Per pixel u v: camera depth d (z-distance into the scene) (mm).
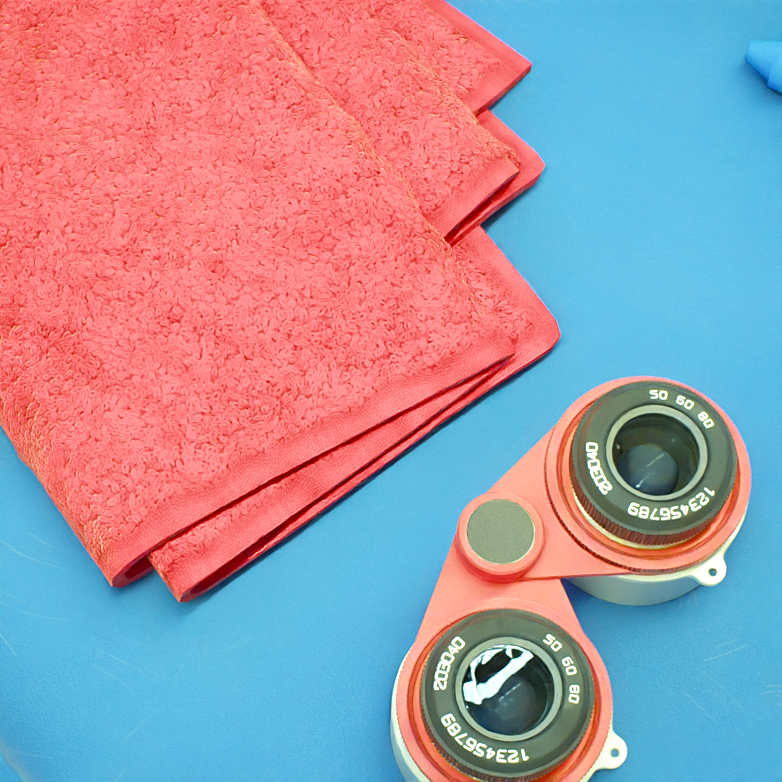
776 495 481
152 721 458
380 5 520
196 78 487
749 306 500
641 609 470
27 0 495
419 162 488
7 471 480
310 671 463
